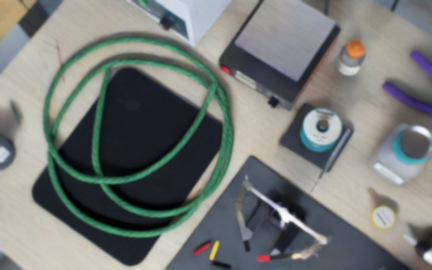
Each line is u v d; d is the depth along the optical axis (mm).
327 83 844
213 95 839
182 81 854
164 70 859
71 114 849
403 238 789
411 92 836
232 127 835
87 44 873
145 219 805
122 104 845
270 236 794
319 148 811
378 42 856
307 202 803
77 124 841
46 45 875
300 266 783
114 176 821
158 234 795
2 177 831
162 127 835
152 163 823
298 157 821
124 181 810
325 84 844
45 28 882
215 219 802
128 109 843
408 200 801
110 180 805
